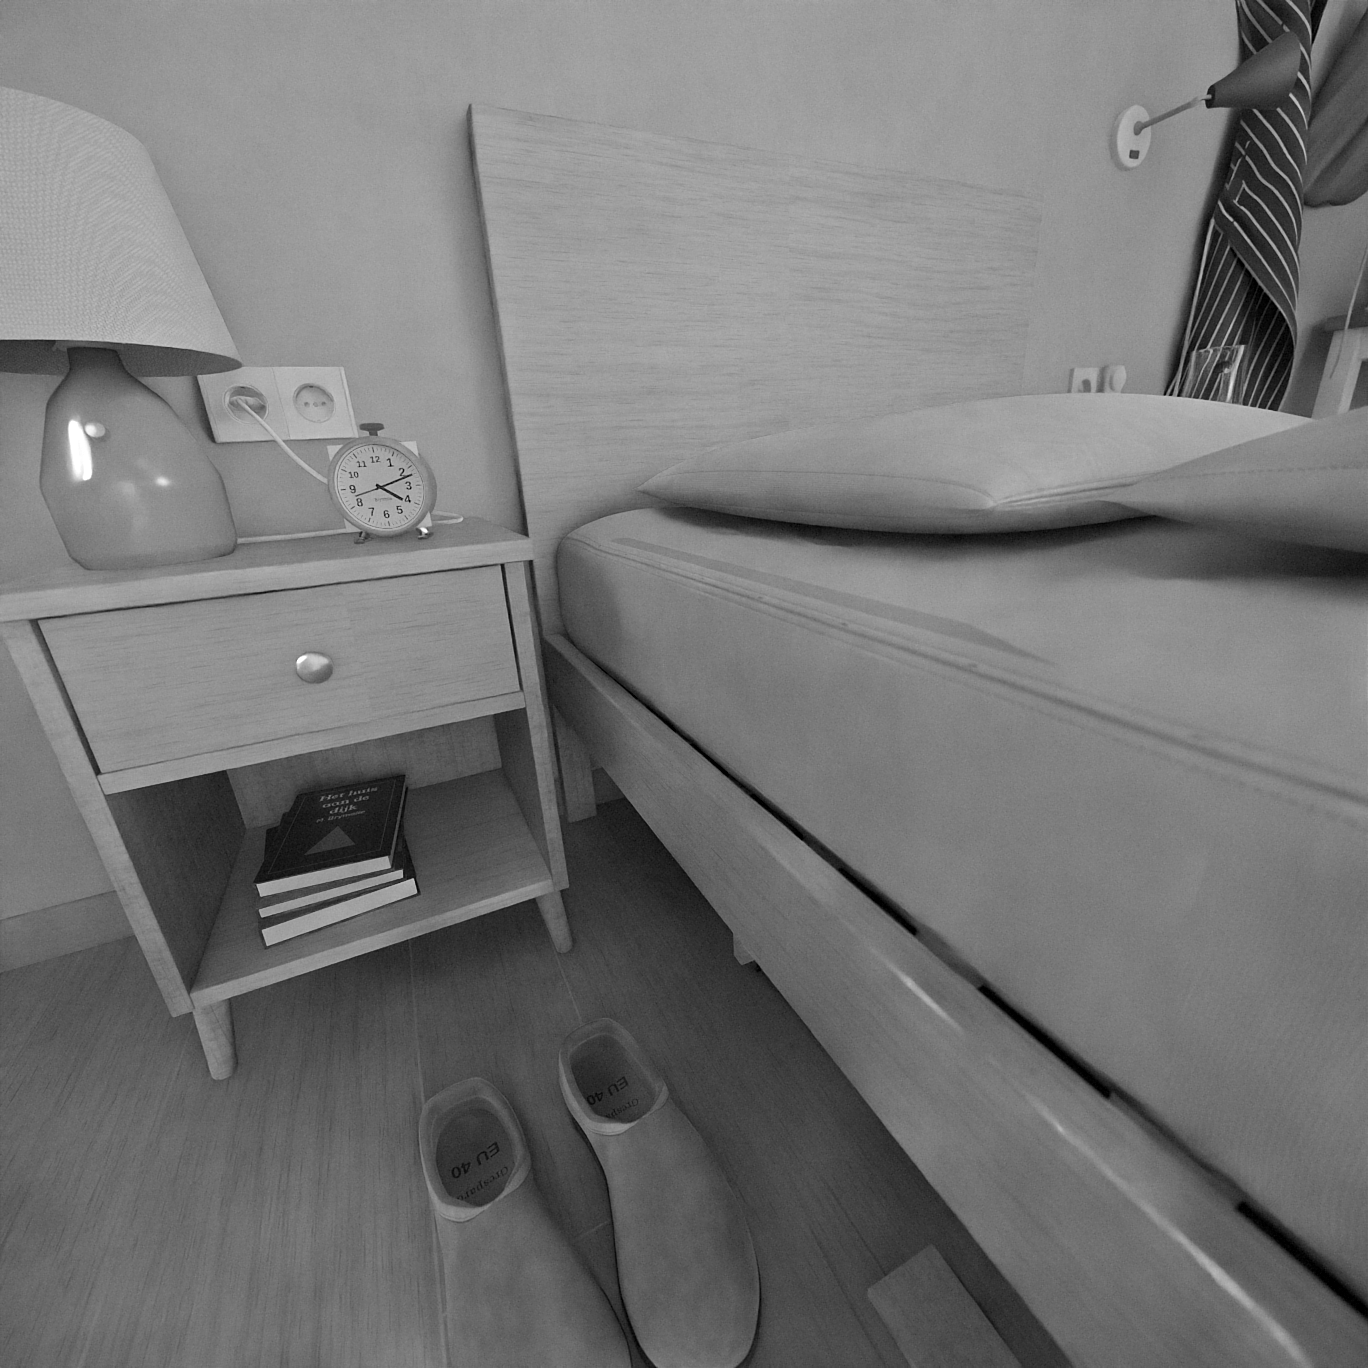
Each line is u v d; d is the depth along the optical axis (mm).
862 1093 359
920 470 449
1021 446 441
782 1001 688
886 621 343
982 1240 288
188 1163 559
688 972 734
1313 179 1382
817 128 938
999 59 1033
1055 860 251
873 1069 343
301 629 543
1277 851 183
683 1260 427
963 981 299
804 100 919
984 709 270
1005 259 1101
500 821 843
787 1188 514
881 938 328
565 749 1007
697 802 502
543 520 890
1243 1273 191
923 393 1108
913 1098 315
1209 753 201
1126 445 469
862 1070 354
